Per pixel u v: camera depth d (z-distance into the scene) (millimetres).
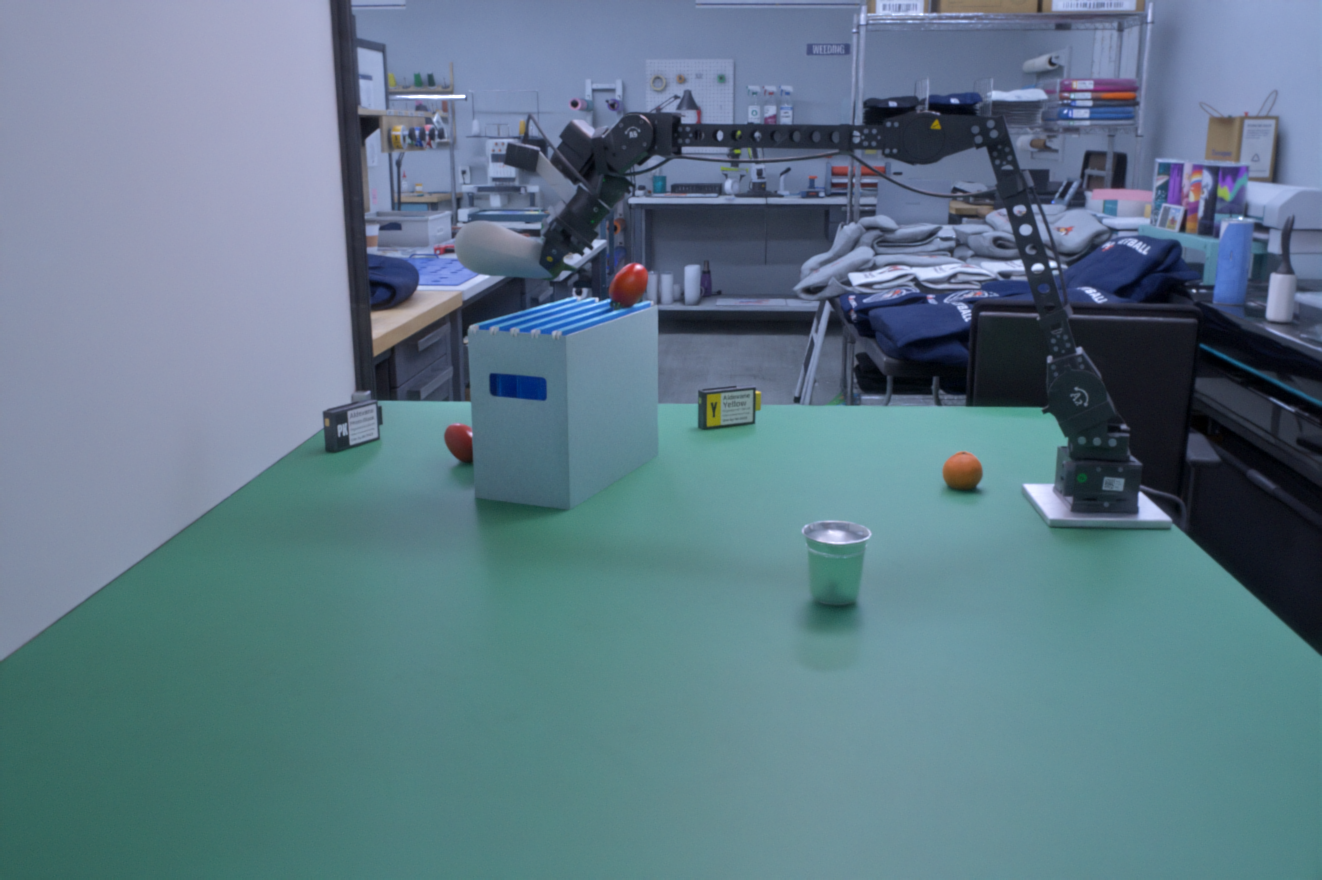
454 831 890
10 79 1181
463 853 863
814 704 1086
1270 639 1224
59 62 1266
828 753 1001
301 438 1991
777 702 1090
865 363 5482
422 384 2893
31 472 1224
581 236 1698
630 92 8274
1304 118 3875
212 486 1652
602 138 1666
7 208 1179
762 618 1278
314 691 1112
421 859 856
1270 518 2629
